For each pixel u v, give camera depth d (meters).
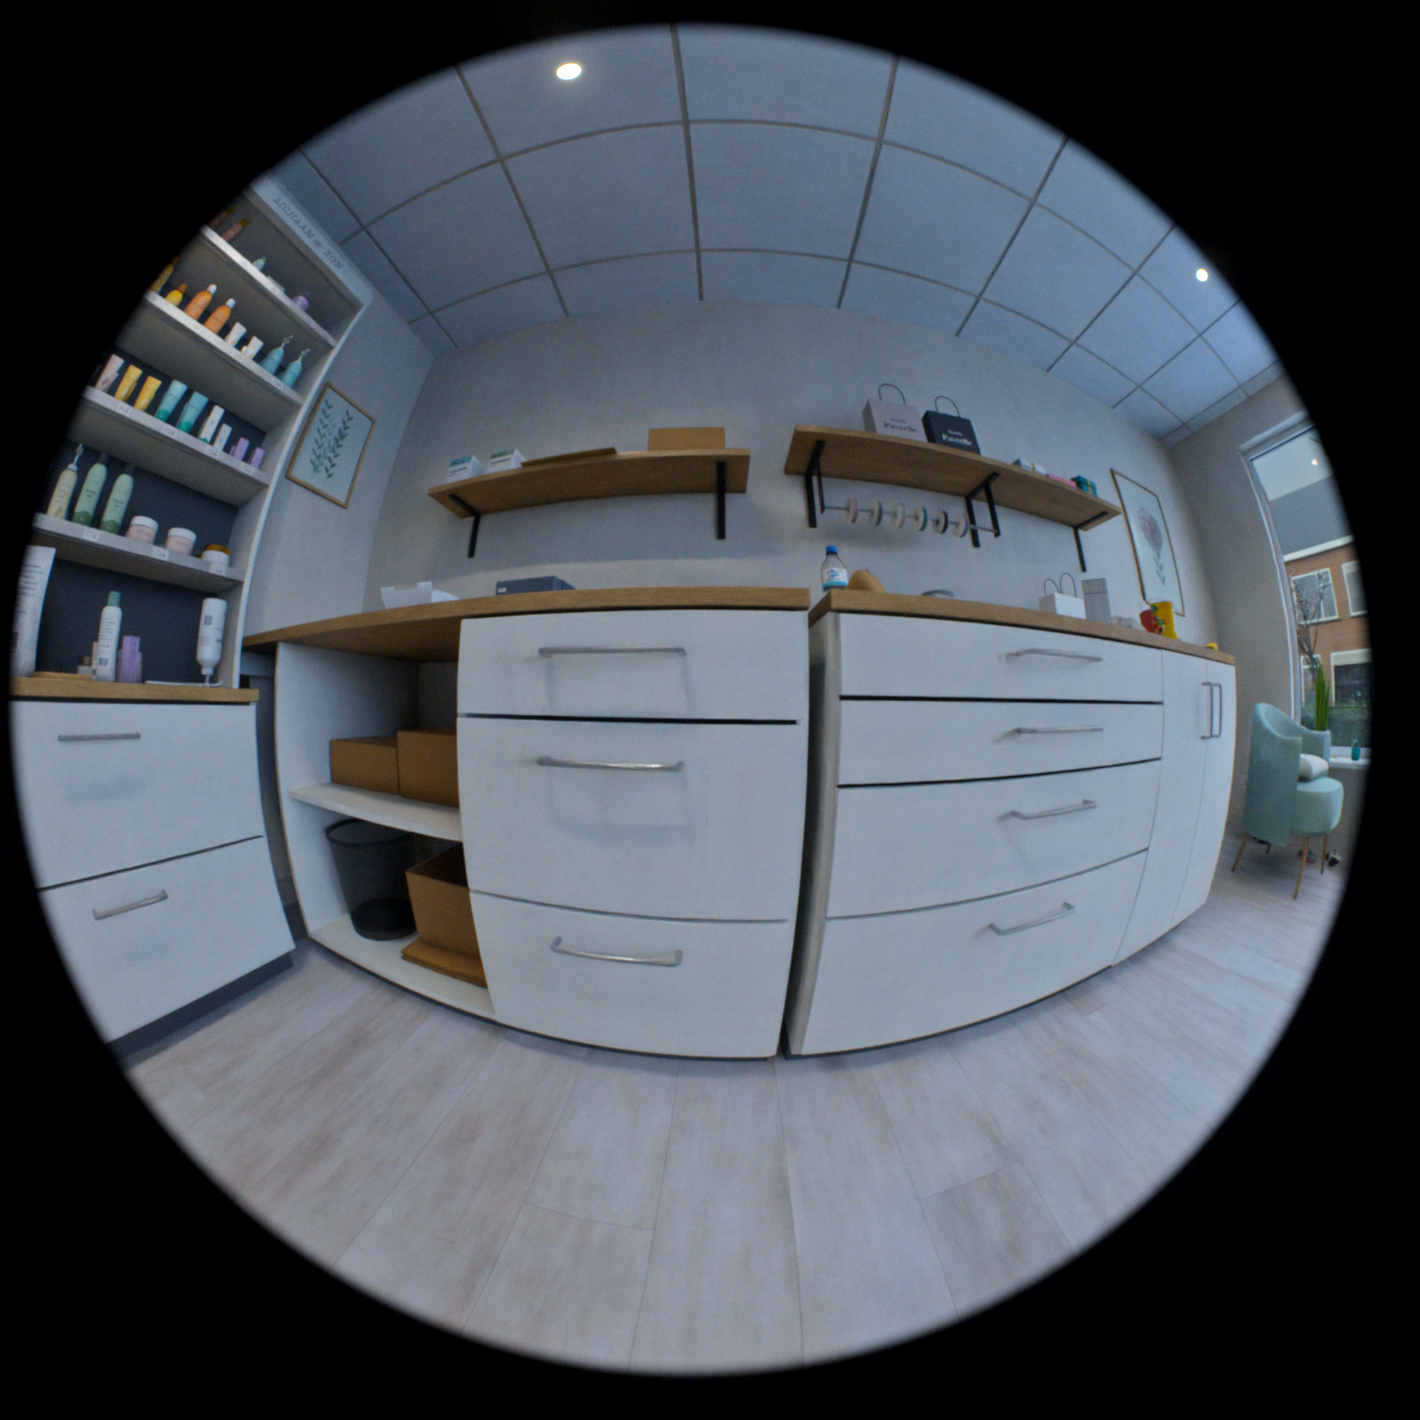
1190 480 0.857
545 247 0.798
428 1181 0.185
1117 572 1.025
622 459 0.961
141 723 0.231
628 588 0.538
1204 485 0.749
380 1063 0.394
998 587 1.080
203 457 0.315
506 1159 0.285
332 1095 0.257
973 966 0.485
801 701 0.519
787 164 0.431
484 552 1.209
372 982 0.622
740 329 1.162
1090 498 0.822
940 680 0.505
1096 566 1.037
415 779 0.752
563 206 0.609
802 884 0.634
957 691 0.502
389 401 1.110
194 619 0.493
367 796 0.719
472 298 0.976
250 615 0.723
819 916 0.529
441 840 1.181
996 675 0.497
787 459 1.067
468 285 0.895
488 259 0.786
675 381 1.175
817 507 1.131
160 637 0.378
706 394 1.165
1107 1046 0.284
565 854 0.538
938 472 0.982
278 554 0.798
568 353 1.212
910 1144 0.298
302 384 0.568
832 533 1.127
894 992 0.496
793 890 0.515
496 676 0.551
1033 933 0.476
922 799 0.503
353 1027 0.453
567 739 0.541
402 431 1.257
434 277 0.784
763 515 1.143
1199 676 0.439
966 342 1.086
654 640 0.535
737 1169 0.315
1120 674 0.472
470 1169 0.241
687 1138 0.386
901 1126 0.344
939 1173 0.215
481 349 1.252
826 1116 0.409
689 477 1.063
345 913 0.755
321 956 0.629
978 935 0.487
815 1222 0.189
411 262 0.652
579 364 1.206
